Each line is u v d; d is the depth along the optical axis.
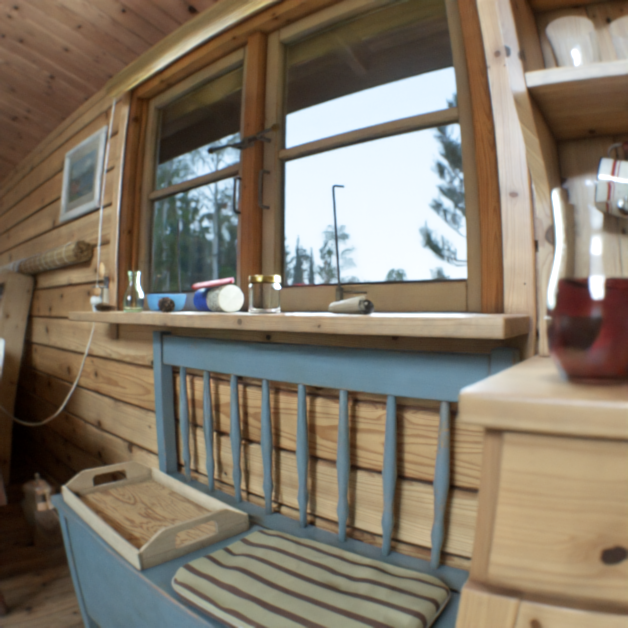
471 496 0.738
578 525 0.286
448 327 0.594
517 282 0.684
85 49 1.377
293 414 0.988
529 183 0.669
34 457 2.223
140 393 1.390
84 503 0.941
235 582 0.624
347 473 0.852
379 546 0.849
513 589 0.326
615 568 0.262
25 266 1.962
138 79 1.309
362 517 0.876
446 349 0.773
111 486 1.051
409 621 0.524
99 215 1.588
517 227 0.682
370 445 0.867
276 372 0.952
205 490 1.113
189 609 0.601
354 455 0.890
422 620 0.529
